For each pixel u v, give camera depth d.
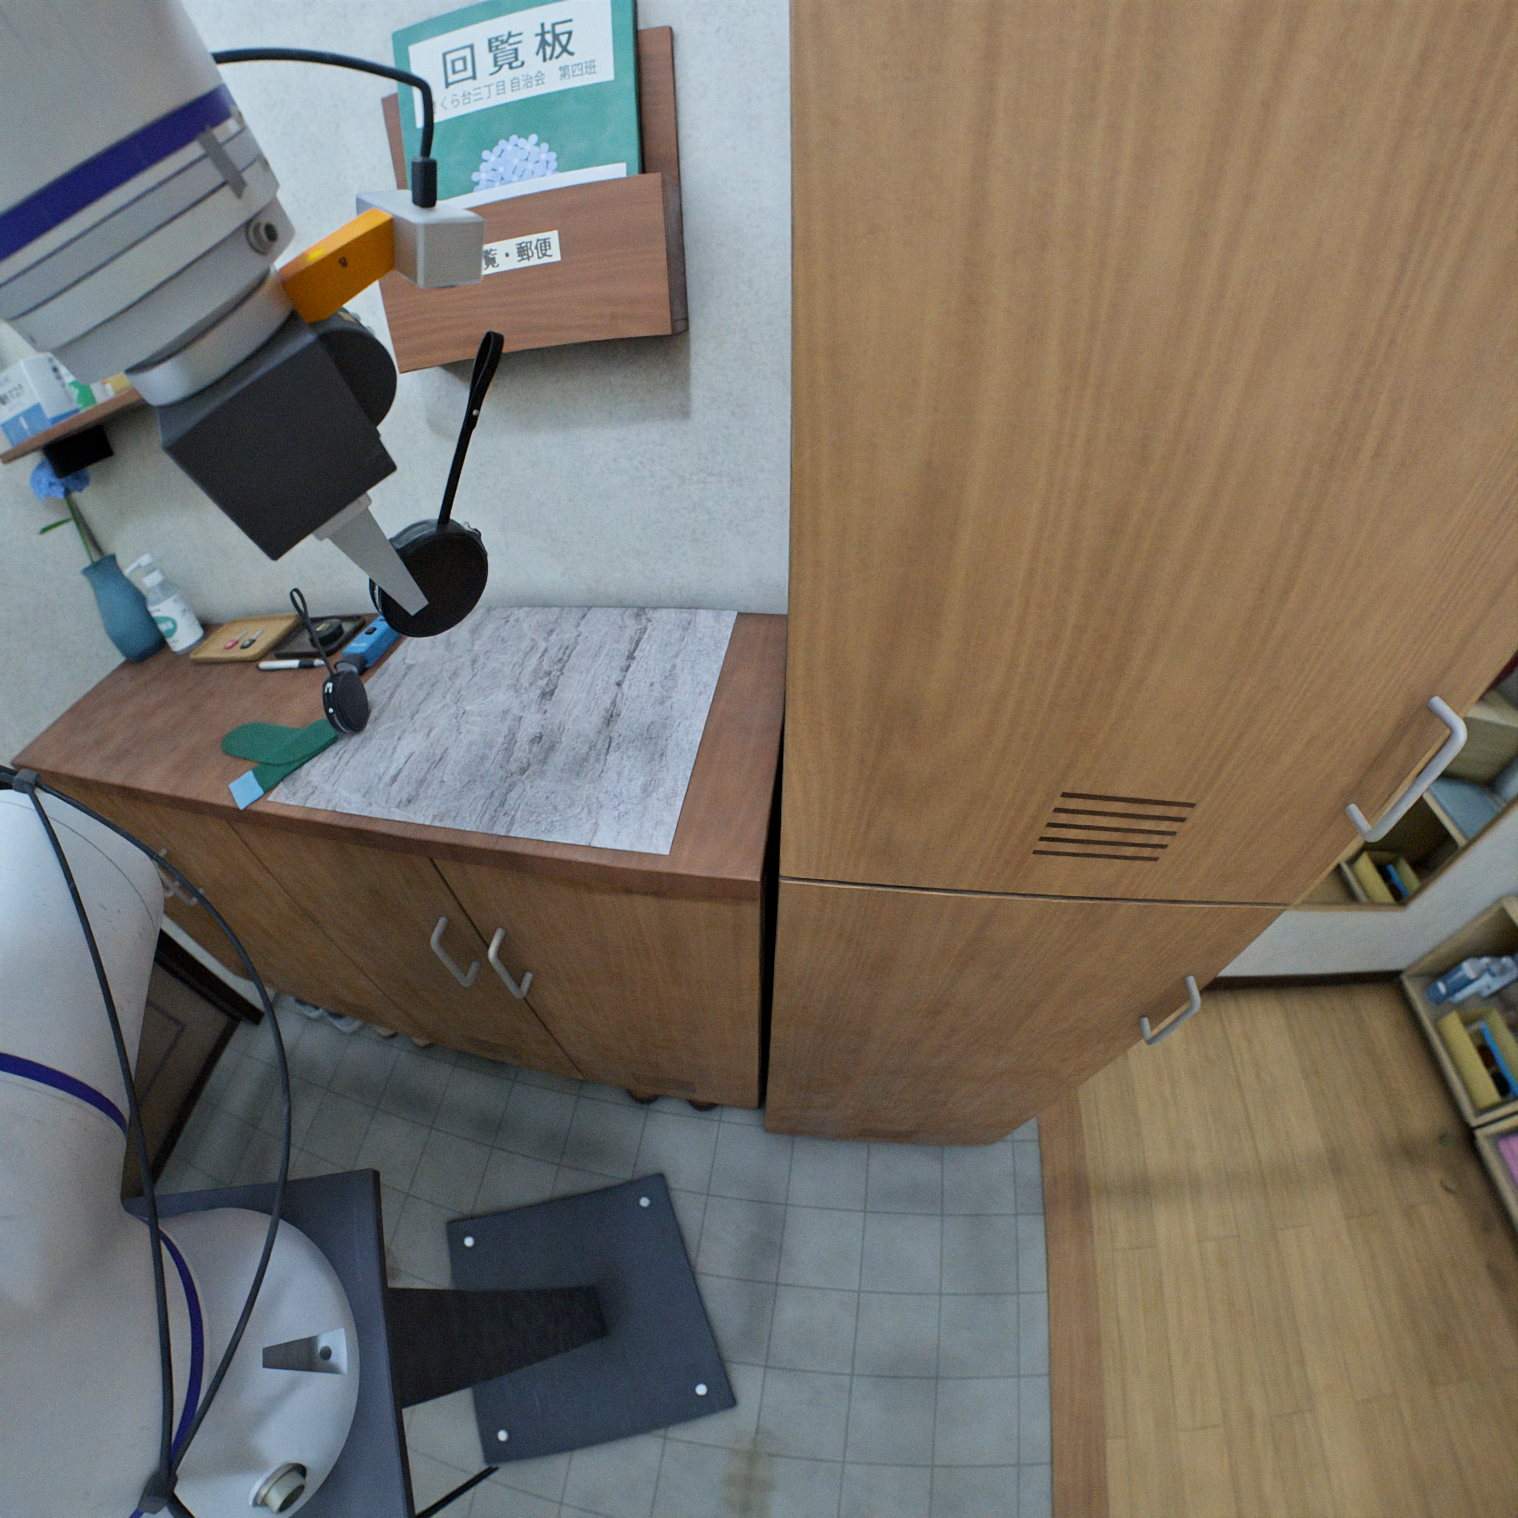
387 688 0.665
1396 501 0.183
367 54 0.320
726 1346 0.824
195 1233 0.213
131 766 0.586
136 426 0.613
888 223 0.170
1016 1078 0.730
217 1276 0.195
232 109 0.089
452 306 0.456
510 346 0.484
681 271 0.463
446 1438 0.670
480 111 0.352
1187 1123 1.032
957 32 0.116
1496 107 0.079
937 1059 0.697
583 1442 0.683
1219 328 0.165
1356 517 0.196
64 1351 0.105
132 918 0.249
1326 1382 0.588
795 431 0.236
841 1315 0.857
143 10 0.058
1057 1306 0.813
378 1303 0.257
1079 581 0.259
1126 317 0.173
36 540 0.656
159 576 0.724
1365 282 0.132
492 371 0.248
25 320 0.086
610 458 0.633
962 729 0.335
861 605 0.291
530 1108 1.172
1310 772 0.305
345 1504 0.172
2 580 0.610
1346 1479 0.470
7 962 0.163
